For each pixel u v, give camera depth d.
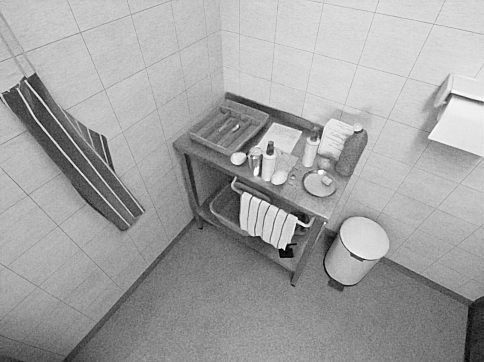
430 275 1.637
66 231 1.061
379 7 0.933
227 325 1.557
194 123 1.499
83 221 1.113
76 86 0.861
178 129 1.400
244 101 1.560
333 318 1.584
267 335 1.523
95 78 0.904
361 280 1.739
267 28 1.214
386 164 1.319
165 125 1.302
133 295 1.667
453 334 1.523
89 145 0.898
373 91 1.131
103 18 0.844
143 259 1.627
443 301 1.648
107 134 1.039
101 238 1.245
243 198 1.198
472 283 1.490
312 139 1.133
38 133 0.746
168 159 1.433
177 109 1.328
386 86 1.089
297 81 1.303
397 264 1.743
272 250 1.648
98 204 0.994
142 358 1.443
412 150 1.199
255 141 1.363
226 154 1.283
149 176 1.357
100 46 0.873
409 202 1.385
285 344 1.492
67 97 0.851
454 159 1.120
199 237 1.948
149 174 1.351
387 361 1.437
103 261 1.323
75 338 1.380
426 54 0.944
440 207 1.301
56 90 0.815
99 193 0.970
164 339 1.506
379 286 1.712
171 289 1.695
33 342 1.145
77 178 0.879
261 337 1.516
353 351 1.470
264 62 1.337
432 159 1.173
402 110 1.113
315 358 1.447
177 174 1.564
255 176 1.200
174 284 1.716
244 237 1.708
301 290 1.695
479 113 0.860
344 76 1.159
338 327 1.551
